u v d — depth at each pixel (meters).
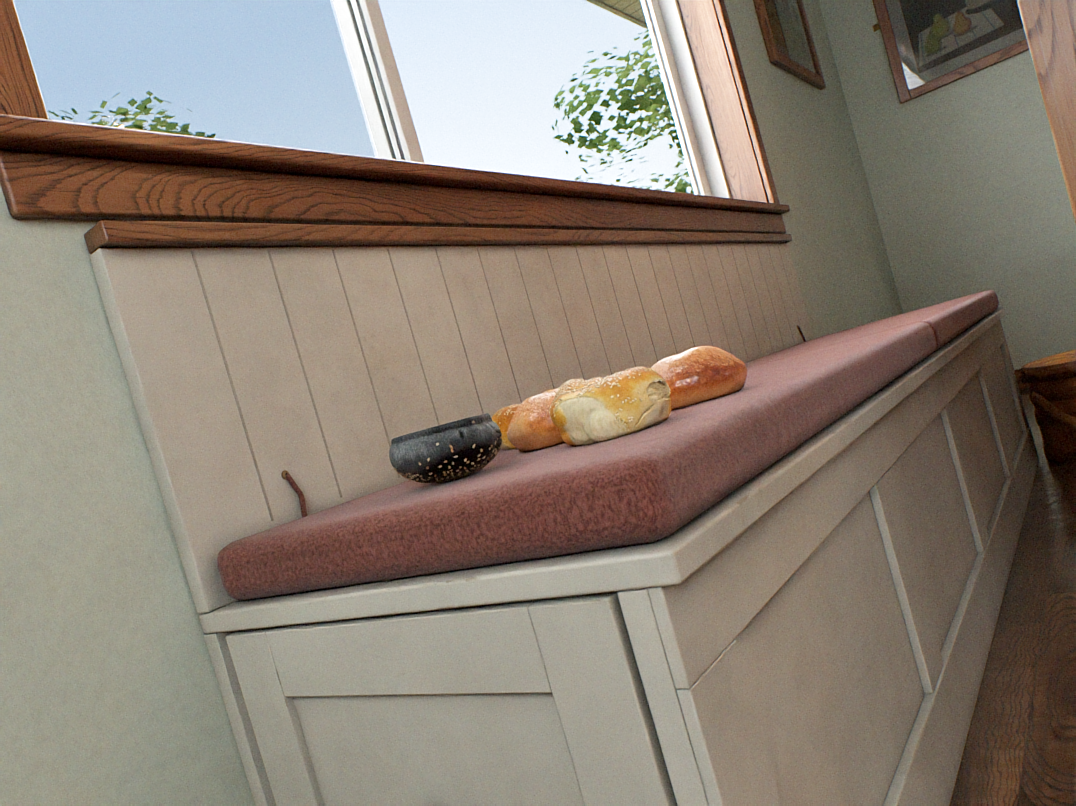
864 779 0.685
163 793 0.706
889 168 3.515
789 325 2.237
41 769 0.638
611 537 0.495
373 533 0.616
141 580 0.729
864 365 0.895
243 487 0.802
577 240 1.388
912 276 3.544
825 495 0.726
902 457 1.020
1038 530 1.579
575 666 0.508
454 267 1.134
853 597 0.759
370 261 1.007
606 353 1.417
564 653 0.511
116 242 0.737
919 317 1.475
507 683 0.544
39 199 0.713
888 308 3.380
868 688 0.740
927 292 3.522
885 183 3.535
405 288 1.047
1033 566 1.402
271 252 0.889
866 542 0.827
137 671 0.710
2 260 0.693
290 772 0.715
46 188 0.720
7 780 0.619
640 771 0.495
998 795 0.819
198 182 0.846
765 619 0.594
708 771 0.471
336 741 0.680
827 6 3.533
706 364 0.787
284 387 0.866
